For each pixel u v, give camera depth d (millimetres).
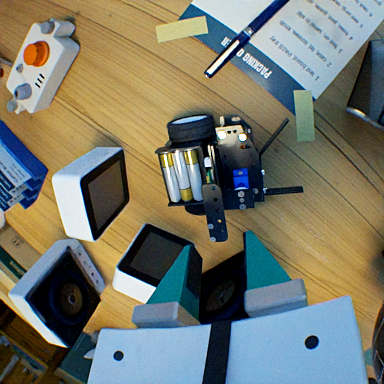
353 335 77
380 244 266
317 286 314
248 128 241
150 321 130
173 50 231
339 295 314
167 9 212
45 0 223
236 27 208
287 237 292
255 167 225
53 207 358
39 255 417
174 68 239
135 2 213
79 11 226
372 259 278
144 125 272
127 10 219
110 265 381
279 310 111
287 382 75
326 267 298
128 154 291
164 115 262
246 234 158
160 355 108
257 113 241
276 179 265
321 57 201
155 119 266
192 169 224
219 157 250
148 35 228
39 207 367
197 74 237
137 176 301
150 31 226
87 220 227
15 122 309
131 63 244
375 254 274
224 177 236
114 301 424
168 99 254
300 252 297
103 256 376
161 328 121
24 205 334
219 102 245
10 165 297
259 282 125
